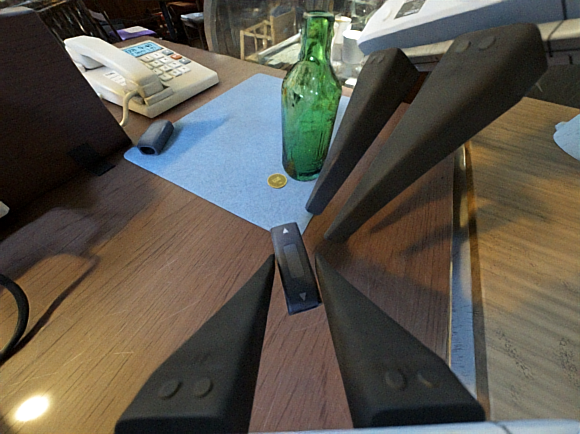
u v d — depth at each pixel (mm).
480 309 198
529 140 378
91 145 258
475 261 231
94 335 157
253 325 75
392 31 109
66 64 211
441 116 78
